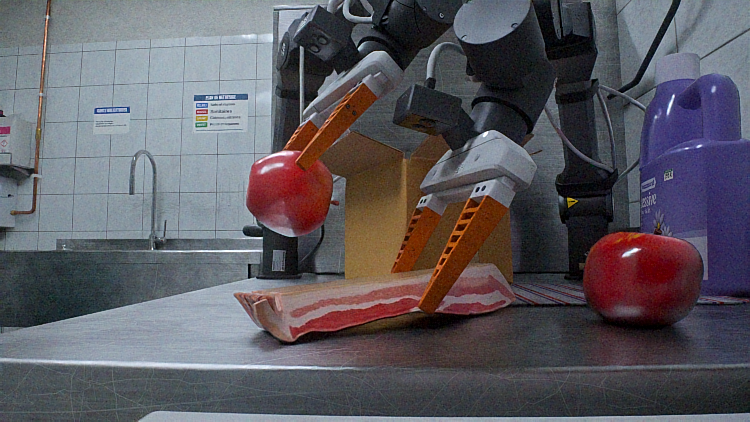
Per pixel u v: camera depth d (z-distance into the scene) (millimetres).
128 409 222
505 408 213
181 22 2502
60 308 1777
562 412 212
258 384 220
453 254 311
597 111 944
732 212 455
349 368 220
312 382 219
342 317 298
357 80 420
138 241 2398
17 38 2550
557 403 212
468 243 310
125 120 2471
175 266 1766
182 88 2469
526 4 321
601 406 211
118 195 2439
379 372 218
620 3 941
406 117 364
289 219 384
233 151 2425
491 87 374
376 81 397
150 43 2500
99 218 2434
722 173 460
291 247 838
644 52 855
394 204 589
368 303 311
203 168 2426
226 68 2465
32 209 2420
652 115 586
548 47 623
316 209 387
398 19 447
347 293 313
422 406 215
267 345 268
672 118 558
